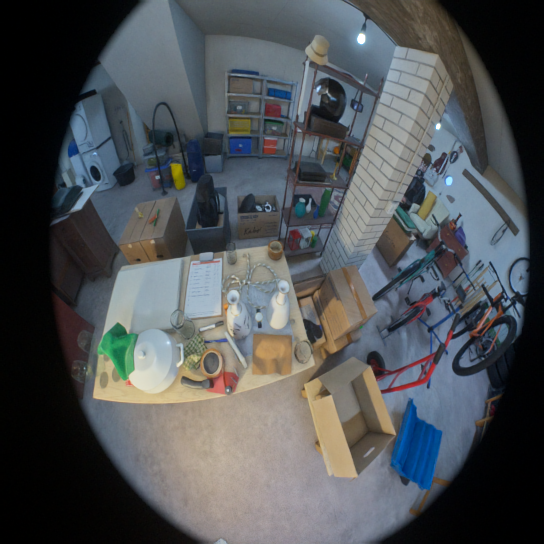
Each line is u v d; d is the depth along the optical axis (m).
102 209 1.723
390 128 0.842
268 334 0.687
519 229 0.999
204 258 0.829
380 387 1.258
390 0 0.293
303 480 0.753
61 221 0.534
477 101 0.594
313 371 1.299
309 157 4.486
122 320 0.485
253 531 0.462
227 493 0.604
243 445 0.849
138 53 0.809
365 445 0.627
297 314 0.776
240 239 2.047
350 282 1.171
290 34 1.765
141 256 1.173
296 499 0.658
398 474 0.732
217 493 0.584
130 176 2.228
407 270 1.345
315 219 1.723
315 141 4.264
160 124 2.040
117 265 1.328
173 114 1.959
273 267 0.915
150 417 0.726
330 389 0.706
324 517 0.570
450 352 1.541
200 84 2.112
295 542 0.438
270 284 0.845
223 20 1.329
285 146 4.110
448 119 1.649
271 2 0.919
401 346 1.556
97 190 1.906
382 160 0.962
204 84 2.397
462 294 1.202
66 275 0.703
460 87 0.524
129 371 0.330
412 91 0.617
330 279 1.188
